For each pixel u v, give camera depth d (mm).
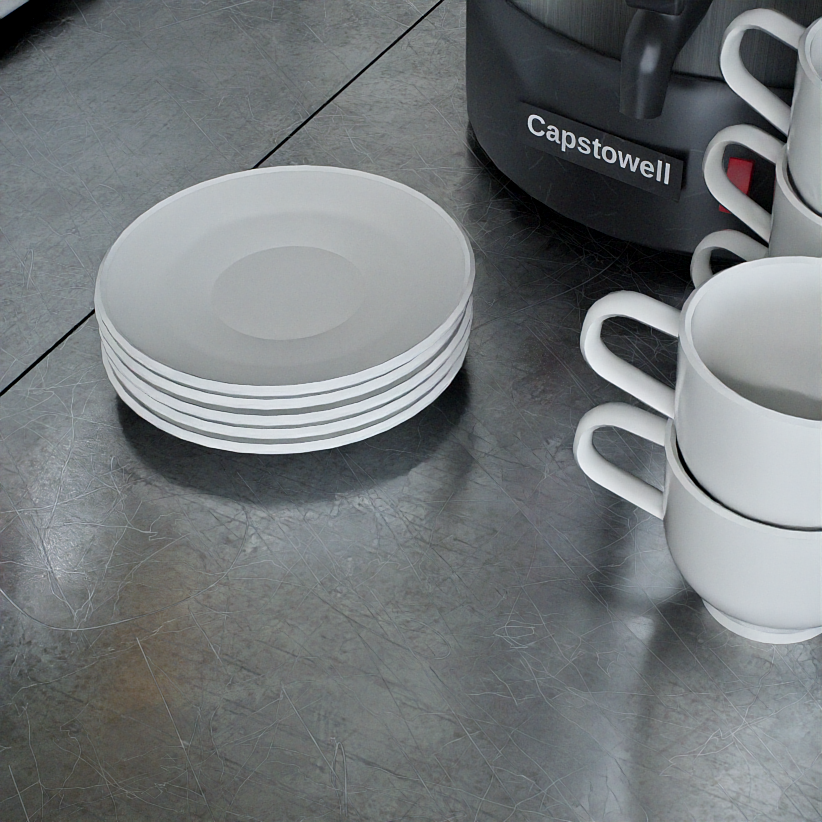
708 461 502
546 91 698
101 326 629
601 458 570
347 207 683
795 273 530
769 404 553
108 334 624
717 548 517
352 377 592
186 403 604
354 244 669
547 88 696
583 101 684
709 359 538
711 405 487
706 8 625
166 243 666
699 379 488
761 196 676
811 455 477
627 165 685
